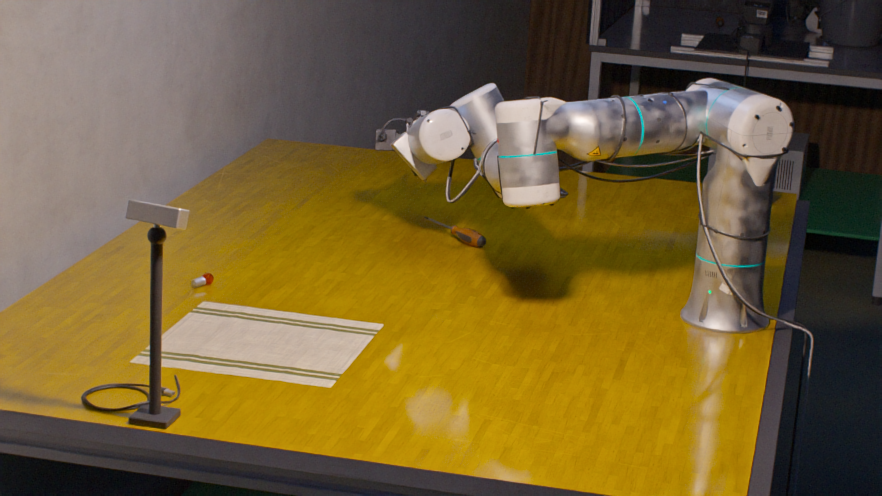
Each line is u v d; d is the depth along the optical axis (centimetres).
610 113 311.8
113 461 271.1
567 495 254.8
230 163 426.9
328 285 339.6
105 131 367.0
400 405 282.1
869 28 673.6
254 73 450.0
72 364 292.0
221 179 412.0
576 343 315.0
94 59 357.7
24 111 331.1
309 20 487.7
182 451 266.9
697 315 327.5
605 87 785.0
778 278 359.4
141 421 268.2
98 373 288.7
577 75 786.8
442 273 350.8
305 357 300.4
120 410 273.6
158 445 267.5
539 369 301.3
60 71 343.6
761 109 313.8
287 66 474.4
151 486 415.8
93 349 299.3
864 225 663.1
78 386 282.7
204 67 416.3
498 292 340.9
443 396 286.9
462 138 342.8
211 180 410.6
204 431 267.8
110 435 268.9
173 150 404.0
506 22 740.1
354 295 334.5
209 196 397.0
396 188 412.4
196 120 415.5
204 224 375.3
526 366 302.3
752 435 277.7
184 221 260.6
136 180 385.6
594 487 255.5
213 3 417.0
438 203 401.5
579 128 310.1
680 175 723.2
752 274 324.4
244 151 449.8
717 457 268.5
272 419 273.8
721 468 264.6
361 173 424.2
